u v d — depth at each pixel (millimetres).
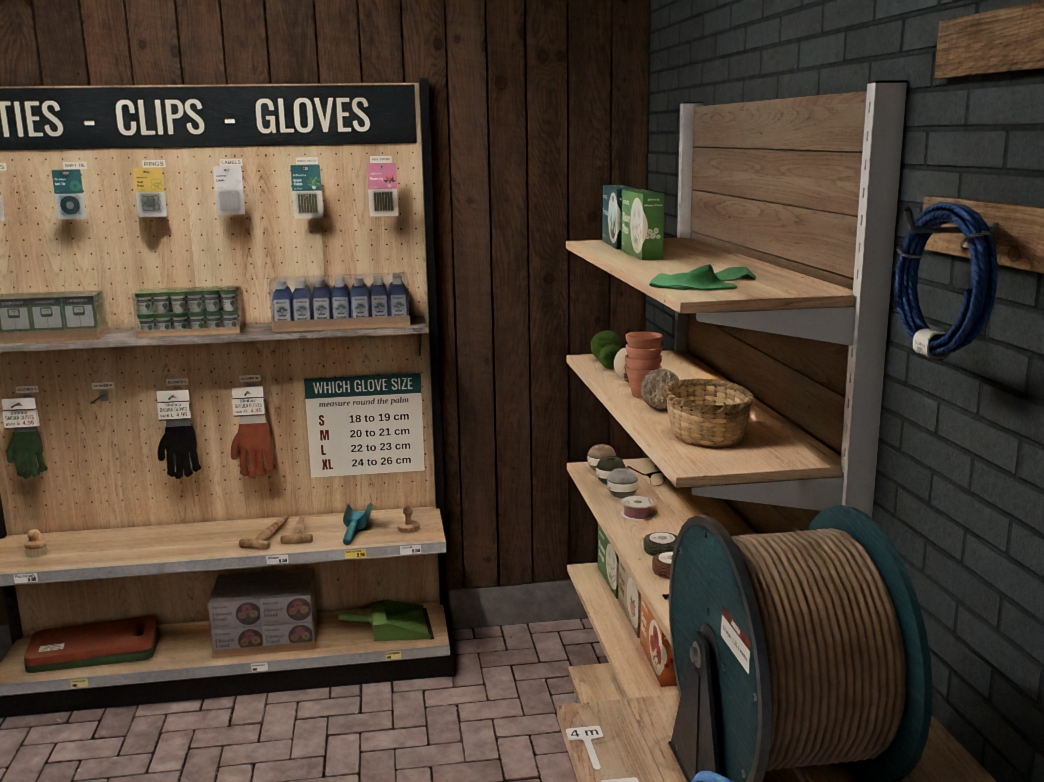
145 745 3035
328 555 3181
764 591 1377
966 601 1638
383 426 3438
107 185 3114
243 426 3271
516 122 3290
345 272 3291
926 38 1669
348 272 3292
